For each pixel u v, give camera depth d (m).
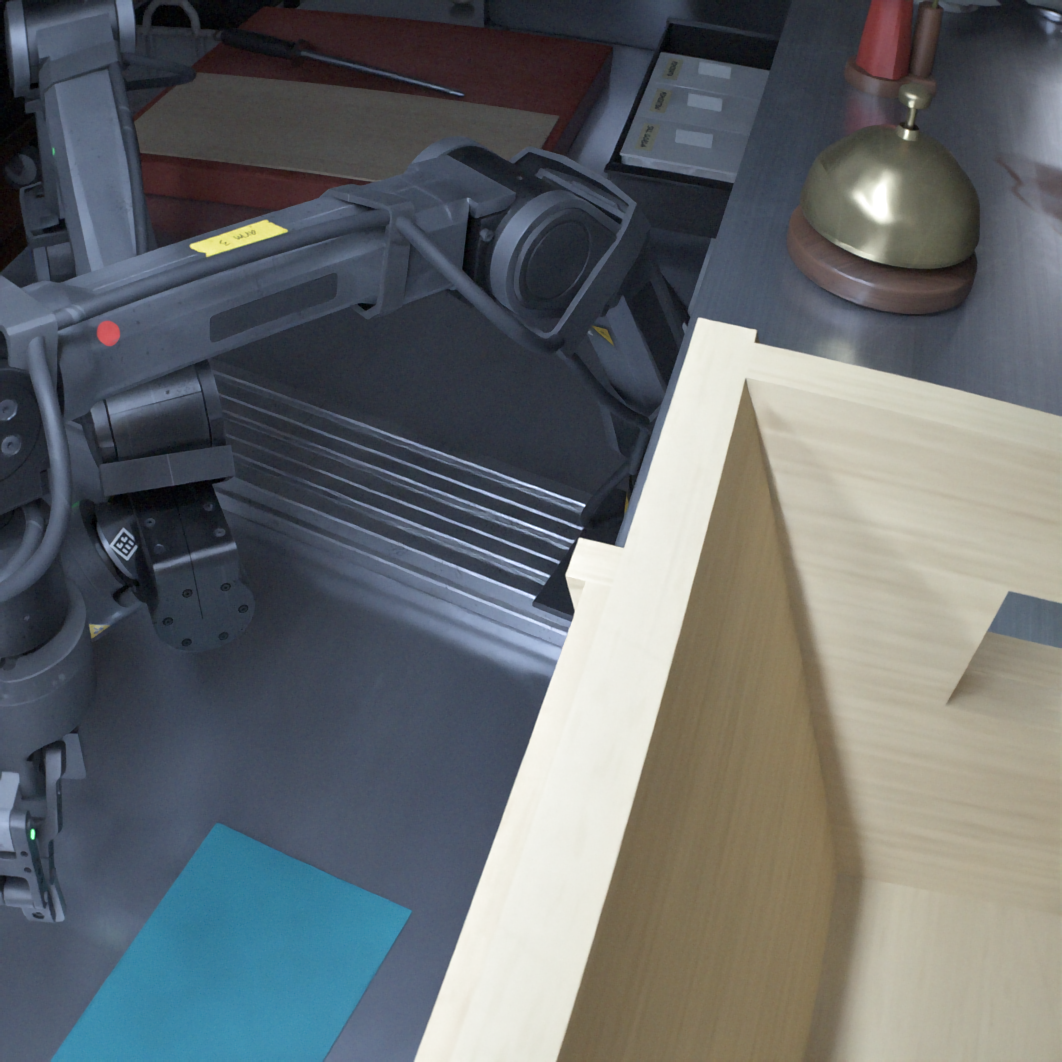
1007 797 0.174
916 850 0.179
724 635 0.146
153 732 0.875
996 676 0.177
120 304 0.443
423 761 0.875
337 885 0.798
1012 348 0.537
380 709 0.904
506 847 0.153
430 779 0.865
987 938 0.175
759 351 0.170
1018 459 0.161
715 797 0.138
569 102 1.507
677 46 1.645
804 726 0.173
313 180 1.340
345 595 0.979
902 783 0.177
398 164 1.365
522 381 1.178
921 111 0.710
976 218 0.535
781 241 0.585
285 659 0.931
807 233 0.559
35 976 0.730
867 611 0.171
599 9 1.729
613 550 0.190
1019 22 0.862
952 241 0.528
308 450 1.044
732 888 0.141
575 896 0.111
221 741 0.875
